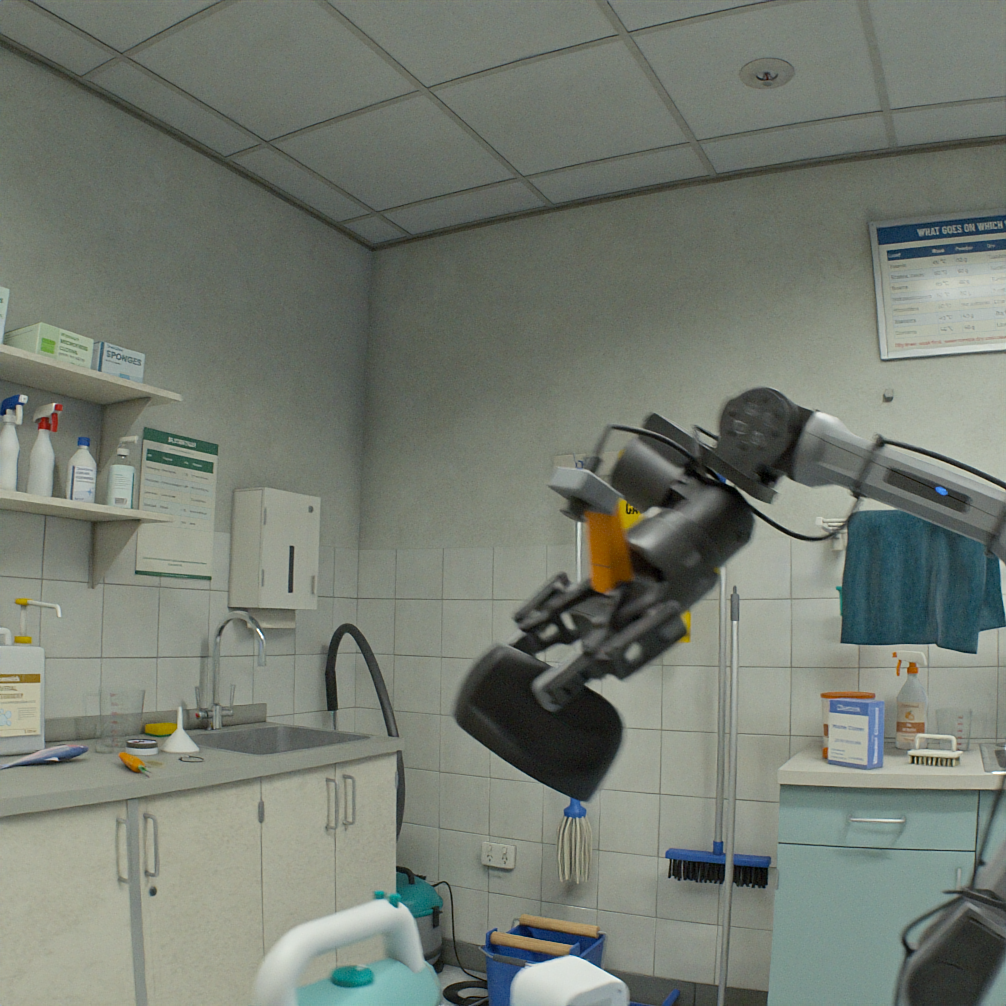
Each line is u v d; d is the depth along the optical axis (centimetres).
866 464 59.3
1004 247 237.3
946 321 244.1
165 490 250.7
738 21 199.9
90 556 225.6
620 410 290.8
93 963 156.4
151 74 220.5
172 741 209.2
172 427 254.4
